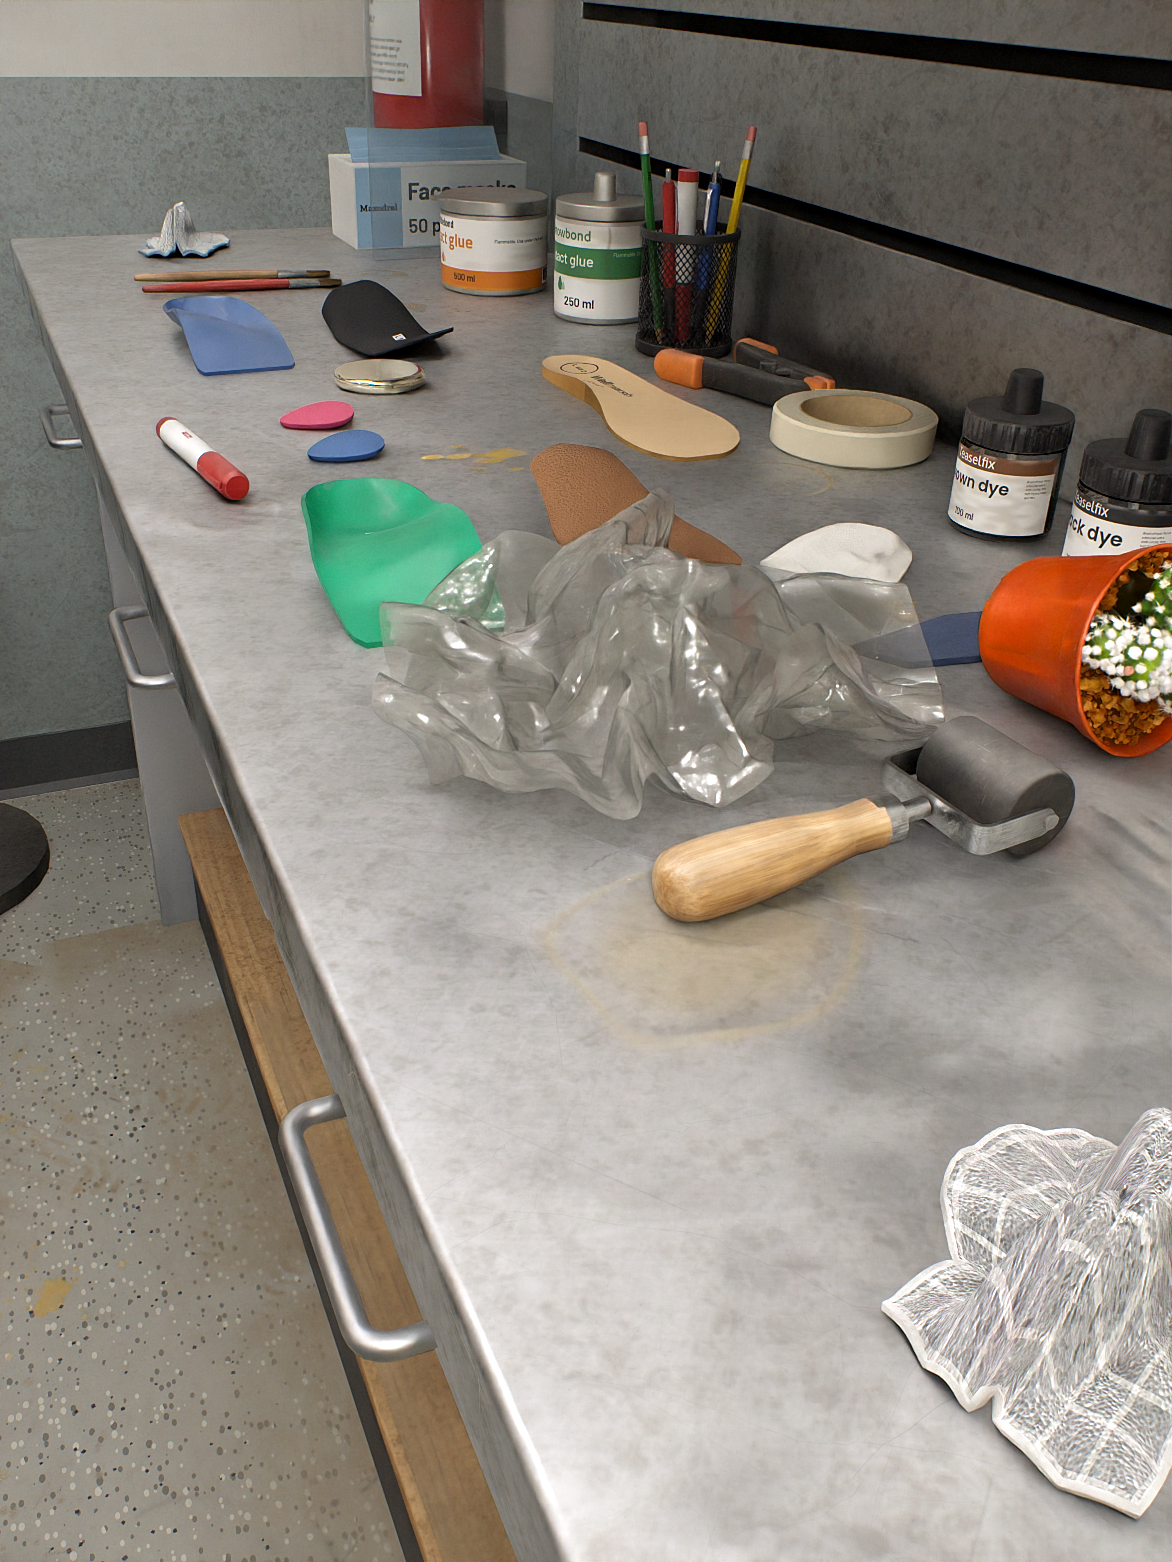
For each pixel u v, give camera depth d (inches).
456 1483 43.19
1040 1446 12.21
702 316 45.80
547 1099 16.13
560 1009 17.52
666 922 19.16
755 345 44.31
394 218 61.12
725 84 45.91
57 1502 49.72
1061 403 34.33
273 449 36.65
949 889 20.04
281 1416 52.87
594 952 18.54
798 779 22.62
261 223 80.08
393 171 60.18
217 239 60.70
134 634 70.11
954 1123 15.98
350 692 24.81
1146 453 28.63
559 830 21.10
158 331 47.39
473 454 36.69
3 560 83.42
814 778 22.66
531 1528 12.35
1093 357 33.09
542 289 54.76
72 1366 54.47
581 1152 15.43
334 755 22.86
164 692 72.21
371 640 26.41
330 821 21.13
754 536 32.11
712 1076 16.54
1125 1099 16.40
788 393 40.48
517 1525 12.85
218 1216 61.09
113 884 82.35
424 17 68.23
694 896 18.58
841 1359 13.24
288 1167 21.50
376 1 68.87
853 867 20.46
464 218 52.41
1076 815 21.89
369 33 77.58
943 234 37.26
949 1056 16.97
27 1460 51.06
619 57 52.38
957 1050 17.06
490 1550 41.41
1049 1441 12.26
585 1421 12.60
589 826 21.22
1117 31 30.75
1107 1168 14.43
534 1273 14.00
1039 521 31.91
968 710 24.89
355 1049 16.81
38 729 89.26
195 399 40.46
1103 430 33.20
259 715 23.98
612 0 52.10
